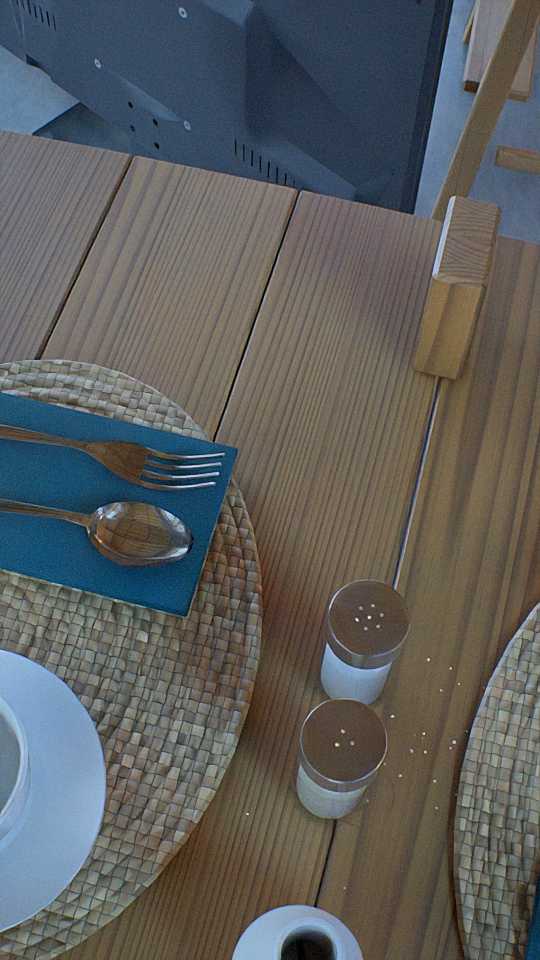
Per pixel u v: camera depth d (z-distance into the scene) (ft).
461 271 2.046
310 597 2.048
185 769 1.864
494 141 6.125
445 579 2.071
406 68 4.041
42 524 2.064
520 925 1.738
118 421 2.182
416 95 4.098
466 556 2.095
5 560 2.026
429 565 2.085
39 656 1.958
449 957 1.730
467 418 2.251
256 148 4.960
